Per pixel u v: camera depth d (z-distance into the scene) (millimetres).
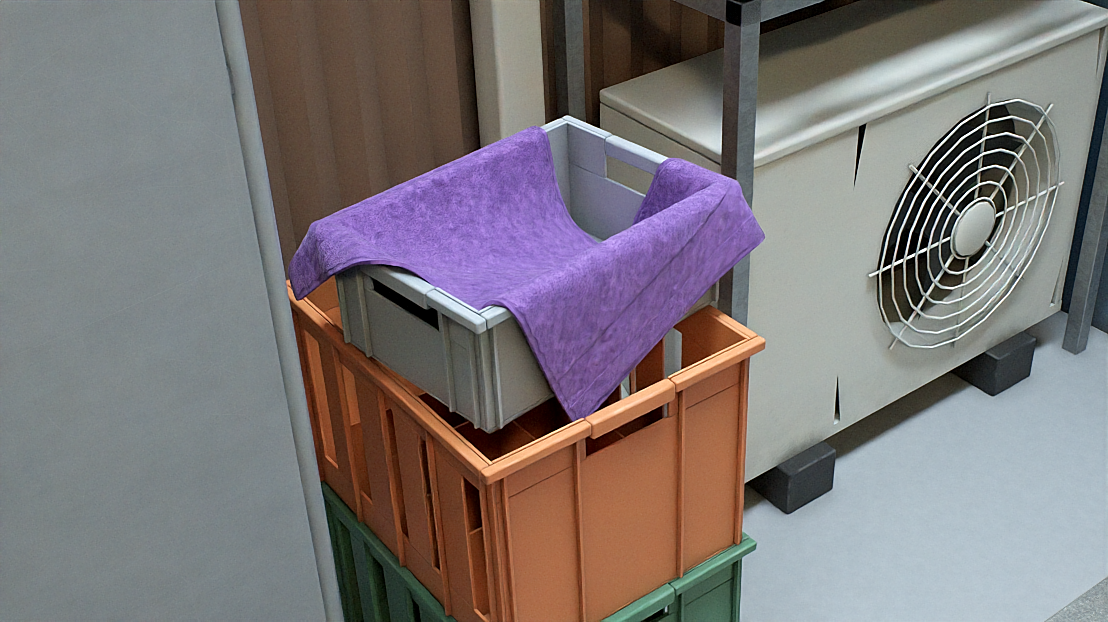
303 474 1352
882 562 2065
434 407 1752
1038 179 2216
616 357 1447
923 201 2054
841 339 2094
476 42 1901
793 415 2104
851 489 2203
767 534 2124
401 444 1531
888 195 2010
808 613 1985
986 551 2076
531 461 1372
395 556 1680
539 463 1399
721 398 1534
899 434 2314
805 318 2017
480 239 1558
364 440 1623
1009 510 2149
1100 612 1965
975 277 2228
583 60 1971
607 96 1975
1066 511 2142
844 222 1975
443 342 1362
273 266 1229
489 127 1955
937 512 2151
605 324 1413
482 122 1966
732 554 1660
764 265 1908
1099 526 2111
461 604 1555
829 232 1964
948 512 2150
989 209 2163
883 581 2032
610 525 1512
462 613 1562
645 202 1588
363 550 1775
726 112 1706
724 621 1731
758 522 2148
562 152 1657
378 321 1459
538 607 1498
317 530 1395
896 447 2286
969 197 2331
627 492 1505
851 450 2284
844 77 1989
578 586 1524
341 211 1472
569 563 1497
